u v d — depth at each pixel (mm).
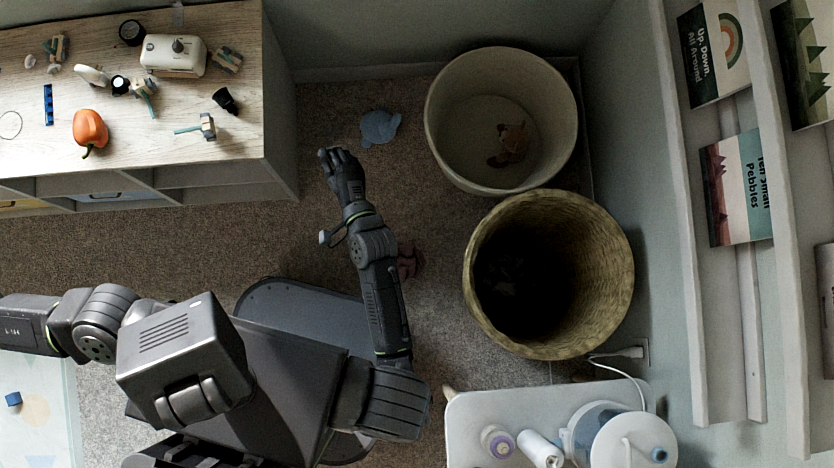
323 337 1868
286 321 1871
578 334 1736
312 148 2183
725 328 1159
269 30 1720
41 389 2067
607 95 1885
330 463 1829
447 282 2140
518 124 2195
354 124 2194
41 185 1820
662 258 1563
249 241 2145
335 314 1876
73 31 1576
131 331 782
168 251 2136
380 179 2175
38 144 1542
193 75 1538
